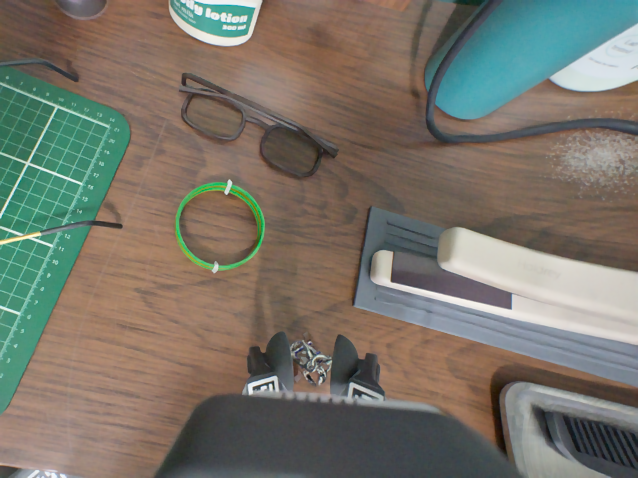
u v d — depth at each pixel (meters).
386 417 0.062
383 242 0.302
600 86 0.349
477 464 0.051
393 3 0.346
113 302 0.266
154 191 0.286
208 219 0.288
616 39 0.328
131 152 0.289
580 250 0.327
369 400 0.073
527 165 0.338
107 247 0.272
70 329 0.258
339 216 0.304
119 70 0.301
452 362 0.294
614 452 0.288
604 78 0.344
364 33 0.342
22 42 0.293
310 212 0.301
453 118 0.338
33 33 0.296
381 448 0.053
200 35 0.309
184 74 0.289
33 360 0.251
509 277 0.227
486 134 0.340
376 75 0.336
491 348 0.300
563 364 0.302
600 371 0.304
